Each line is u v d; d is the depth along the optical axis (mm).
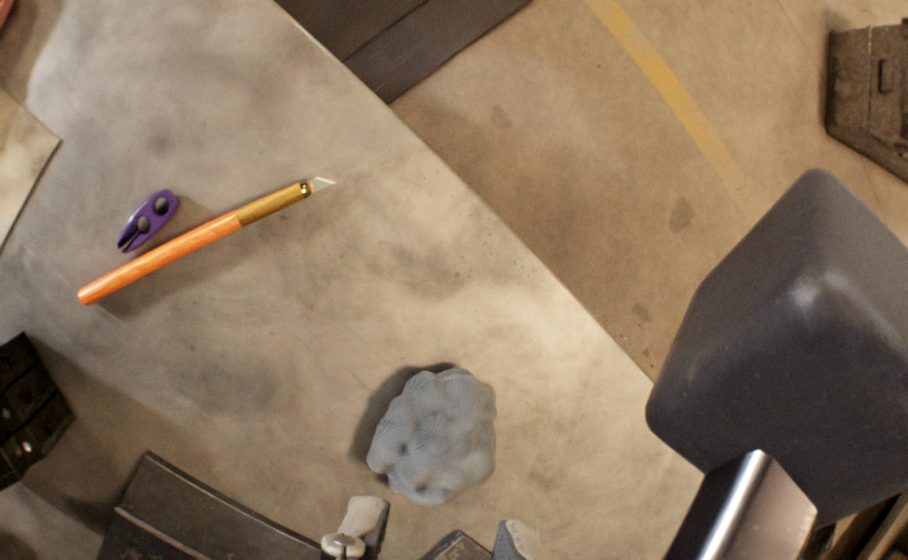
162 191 229
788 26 1353
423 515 315
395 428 276
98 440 252
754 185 1424
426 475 270
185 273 249
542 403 319
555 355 314
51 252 225
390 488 305
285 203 247
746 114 1368
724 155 1372
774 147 1420
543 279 301
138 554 237
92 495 256
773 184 1446
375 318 281
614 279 1353
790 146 1439
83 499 254
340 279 272
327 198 261
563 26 1175
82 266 232
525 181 1234
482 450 271
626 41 1224
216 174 243
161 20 217
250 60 235
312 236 263
